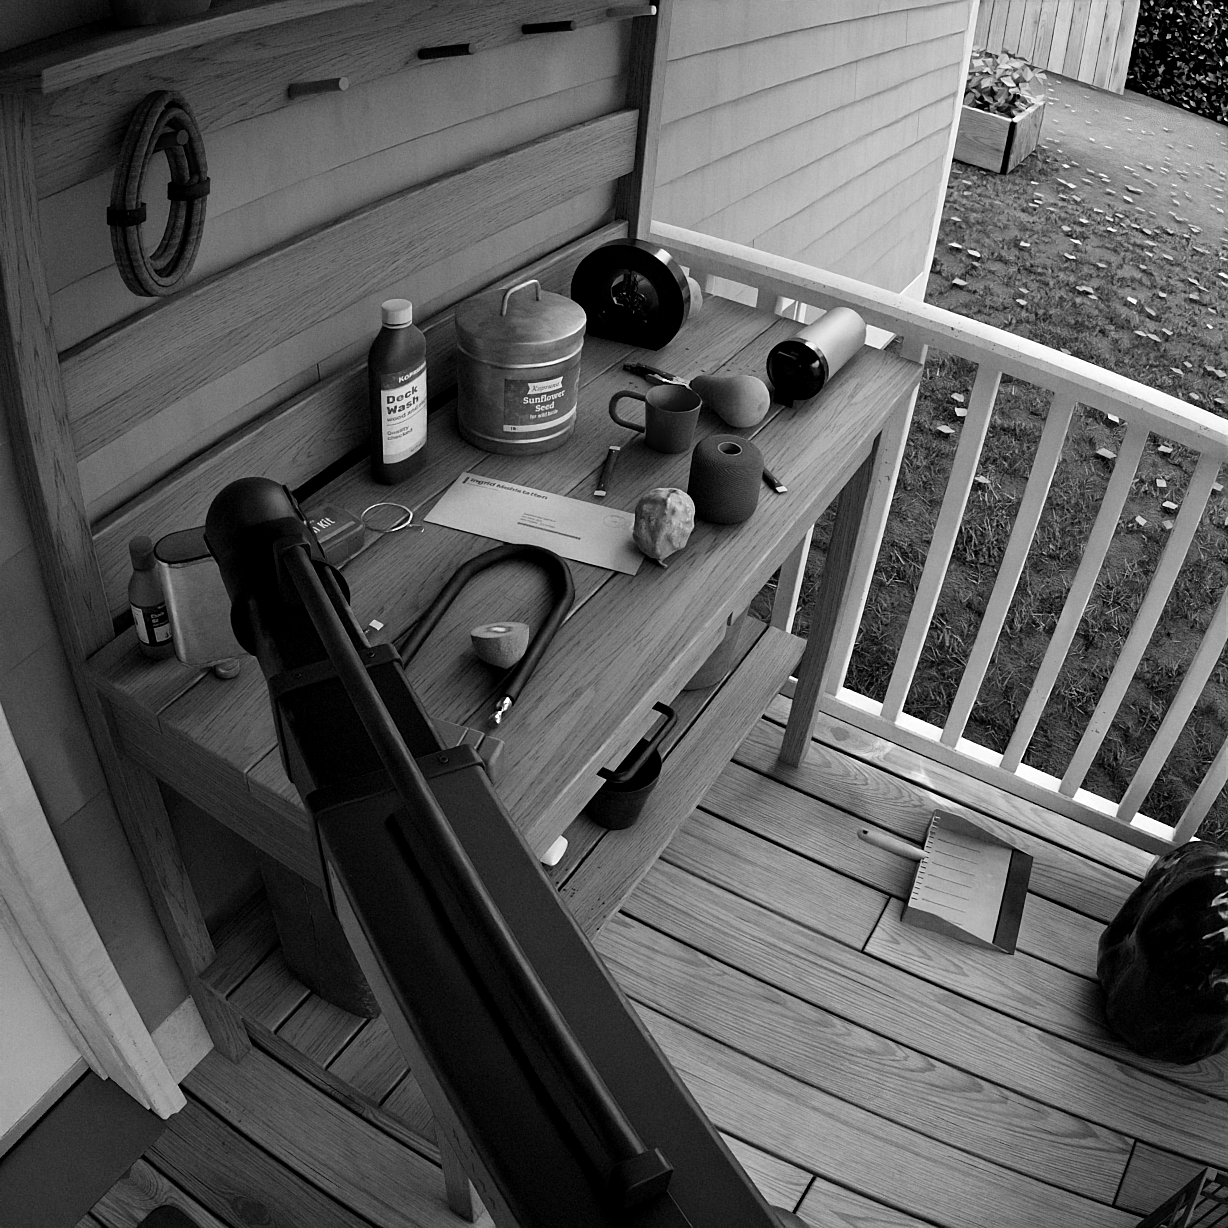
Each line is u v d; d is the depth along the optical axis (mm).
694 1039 1693
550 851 1581
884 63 2641
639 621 1141
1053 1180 1497
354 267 1199
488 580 1171
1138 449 1574
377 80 1151
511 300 1320
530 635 1111
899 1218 1453
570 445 1384
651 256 1512
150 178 932
